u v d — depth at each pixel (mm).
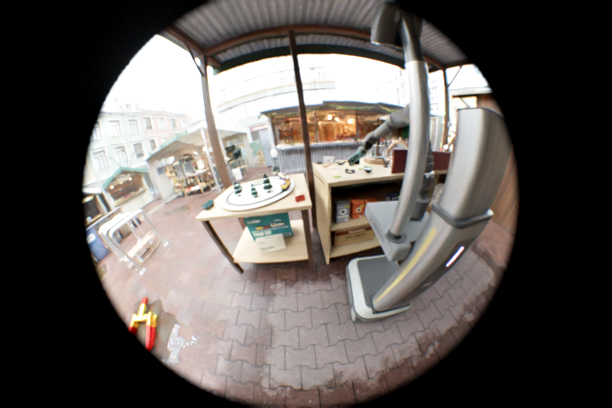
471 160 97
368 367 242
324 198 815
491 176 76
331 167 946
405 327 380
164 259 1059
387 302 359
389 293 353
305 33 580
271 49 820
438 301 407
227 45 525
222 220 1965
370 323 500
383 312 415
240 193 830
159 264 959
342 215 853
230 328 525
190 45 335
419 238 254
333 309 660
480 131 64
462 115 89
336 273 940
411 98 160
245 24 388
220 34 410
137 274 684
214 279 923
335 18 402
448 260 178
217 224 1856
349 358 326
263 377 241
